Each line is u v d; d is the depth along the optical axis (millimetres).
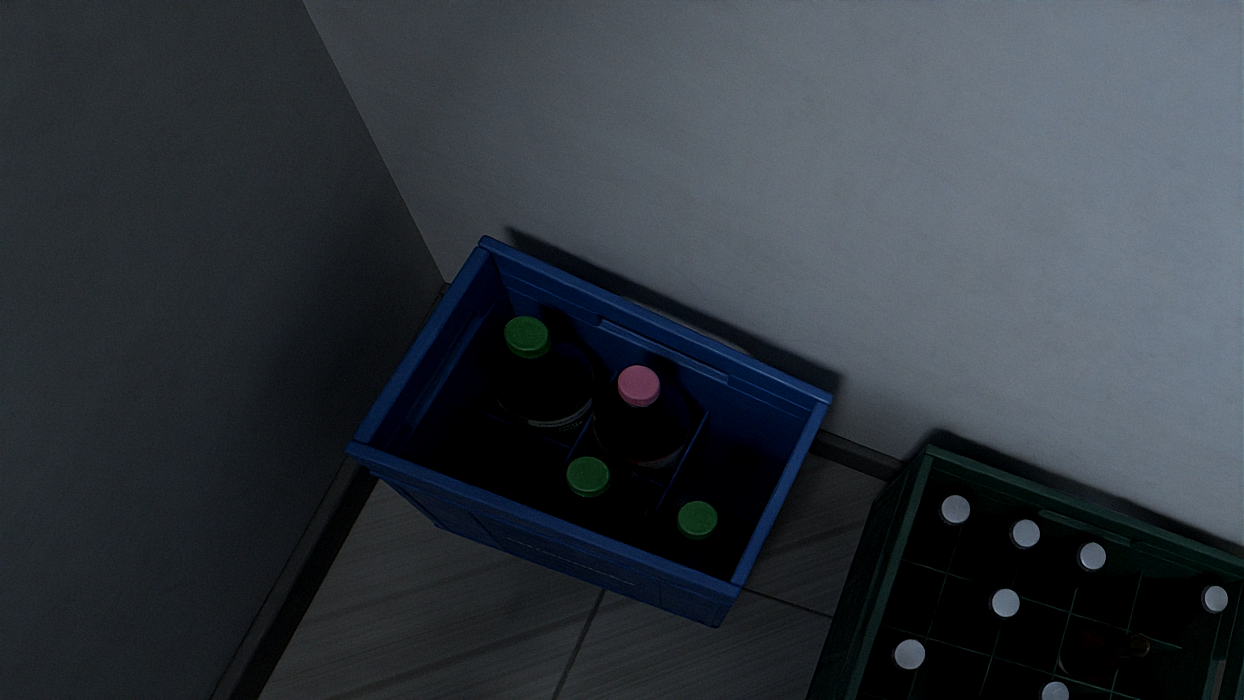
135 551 685
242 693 911
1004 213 637
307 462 883
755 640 1145
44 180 485
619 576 955
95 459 606
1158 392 826
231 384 715
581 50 591
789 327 898
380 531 1013
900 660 946
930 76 533
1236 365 747
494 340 907
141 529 681
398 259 892
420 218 883
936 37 504
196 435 699
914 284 759
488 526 905
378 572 1007
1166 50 472
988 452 1077
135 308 585
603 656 1078
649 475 1012
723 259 803
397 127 738
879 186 645
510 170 755
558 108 657
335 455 933
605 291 831
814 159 635
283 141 657
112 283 558
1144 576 1241
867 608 954
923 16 493
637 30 560
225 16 559
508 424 943
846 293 804
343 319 838
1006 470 1119
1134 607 1209
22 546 575
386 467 748
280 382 781
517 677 1041
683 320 948
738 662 1133
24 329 511
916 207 657
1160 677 1254
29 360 523
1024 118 545
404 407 780
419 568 1021
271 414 787
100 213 529
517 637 1047
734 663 1131
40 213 491
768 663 1147
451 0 578
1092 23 468
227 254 649
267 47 604
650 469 988
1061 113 533
